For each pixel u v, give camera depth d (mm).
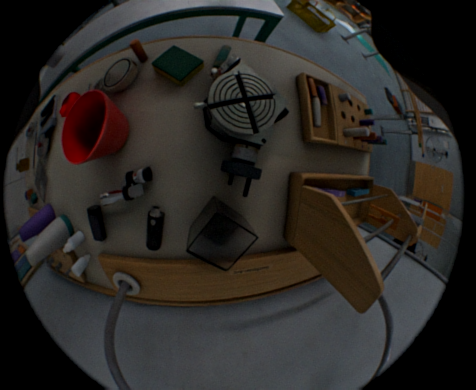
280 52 199
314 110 226
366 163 326
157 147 214
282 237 312
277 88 225
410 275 198
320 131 254
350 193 300
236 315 298
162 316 262
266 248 311
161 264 246
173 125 210
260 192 272
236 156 201
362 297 93
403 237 176
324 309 273
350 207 333
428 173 1188
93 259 230
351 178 266
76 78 99
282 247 321
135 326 201
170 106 200
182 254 273
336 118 233
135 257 254
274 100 172
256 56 197
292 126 251
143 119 195
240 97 162
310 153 274
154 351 150
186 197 247
